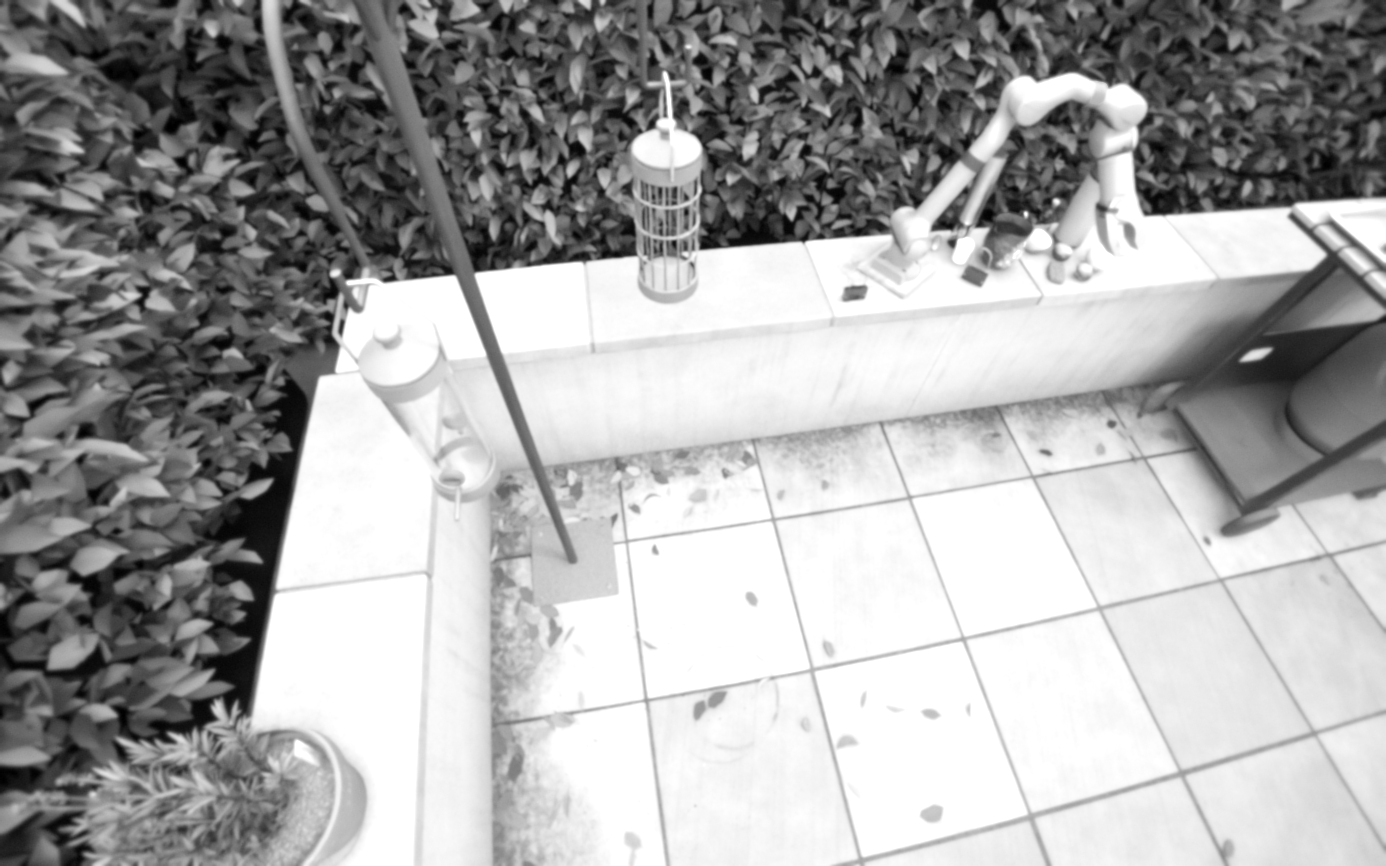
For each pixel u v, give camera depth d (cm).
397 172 144.0
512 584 156.2
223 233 146.0
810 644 151.2
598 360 142.4
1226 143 181.5
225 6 101.3
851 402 177.9
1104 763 136.9
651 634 151.1
